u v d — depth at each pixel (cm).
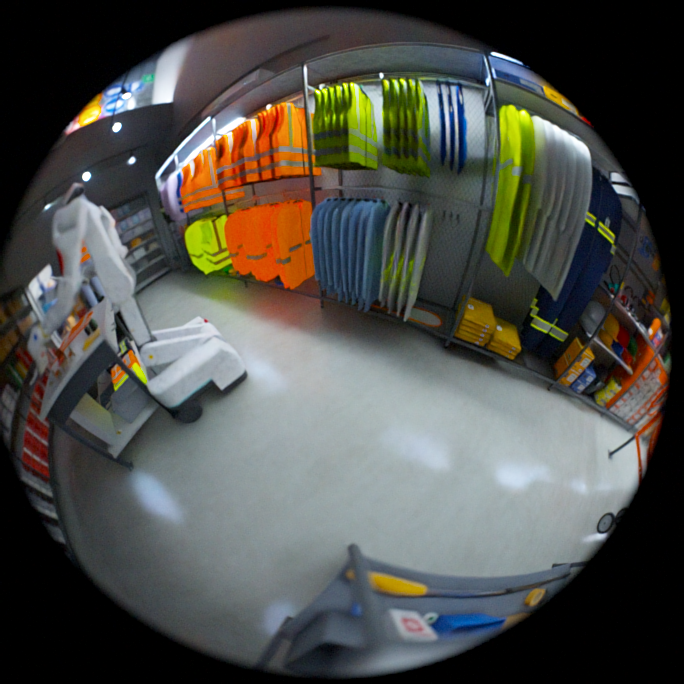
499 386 105.8
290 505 69.4
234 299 207.7
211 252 196.7
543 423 75.0
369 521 62.1
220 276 269.2
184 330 100.7
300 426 101.1
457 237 116.1
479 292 132.4
